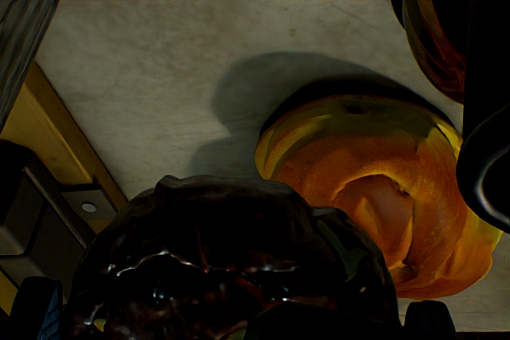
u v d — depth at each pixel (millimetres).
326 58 415
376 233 431
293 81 430
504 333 1069
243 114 455
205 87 444
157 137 481
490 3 115
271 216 245
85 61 444
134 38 425
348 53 410
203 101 452
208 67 433
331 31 401
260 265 242
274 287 243
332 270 243
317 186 415
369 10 388
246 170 491
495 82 106
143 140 485
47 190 487
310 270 241
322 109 415
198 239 245
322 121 413
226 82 439
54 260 489
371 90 426
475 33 116
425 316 256
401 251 446
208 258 243
